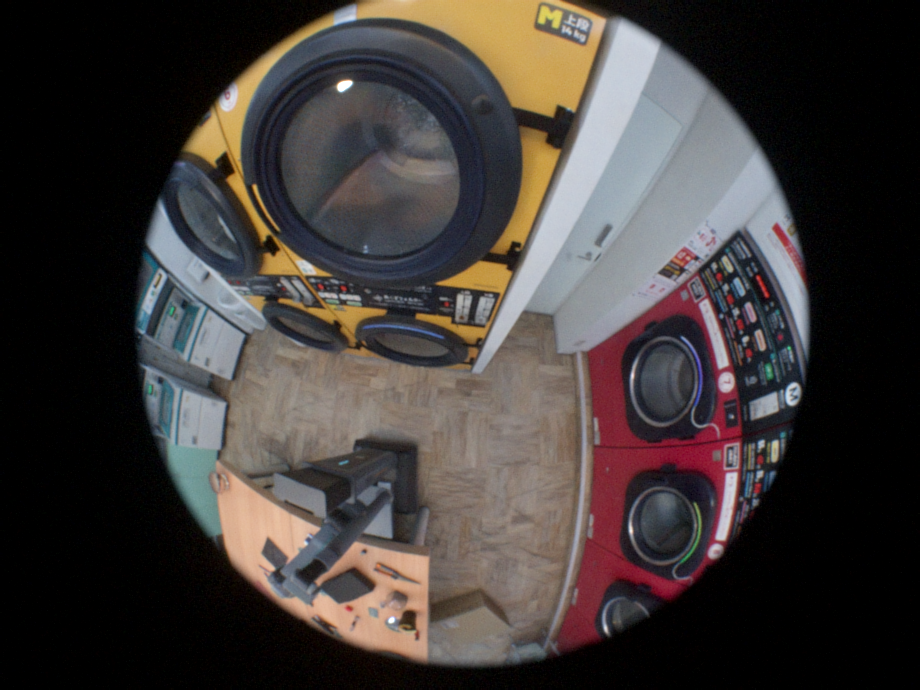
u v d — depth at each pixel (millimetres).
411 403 1586
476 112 203
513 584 876
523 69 157
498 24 85
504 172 296
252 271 527
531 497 1323
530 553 1056
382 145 777
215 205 225
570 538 1105
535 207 409
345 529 341
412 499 1081
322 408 1433
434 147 817
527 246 547
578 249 1296
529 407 1680
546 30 82
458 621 501
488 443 1514
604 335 1532
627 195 842
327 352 1658
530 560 1017
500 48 127
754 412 257
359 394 1549
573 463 1474
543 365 1867
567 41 91
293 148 348
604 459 1259
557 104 203
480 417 1603
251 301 873
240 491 427
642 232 885
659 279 850
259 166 211
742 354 392
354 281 602
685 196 528
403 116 649
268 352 1530
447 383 1698
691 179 458
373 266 570
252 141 148
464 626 466
